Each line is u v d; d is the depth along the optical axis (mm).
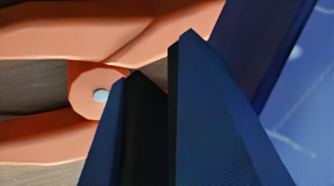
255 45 75
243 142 52
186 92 63
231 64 84
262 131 61
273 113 67
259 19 78
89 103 231
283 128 68
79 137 240
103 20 217
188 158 56
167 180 66
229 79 67
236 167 50
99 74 226
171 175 58
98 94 229
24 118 247
